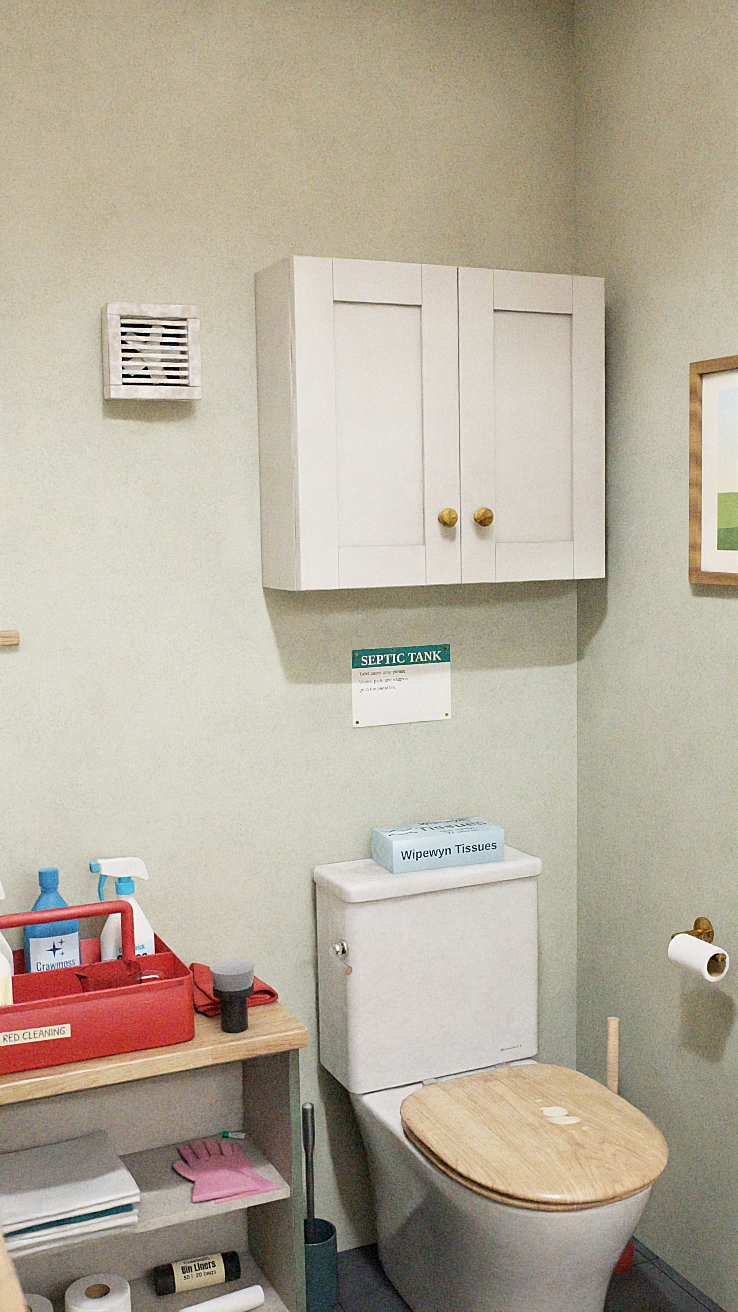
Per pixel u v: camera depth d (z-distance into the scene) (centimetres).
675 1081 245.7
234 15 226.4
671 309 233.0
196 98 225.1
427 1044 240.1
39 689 223.2
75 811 227.7
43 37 213.5
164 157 223.7
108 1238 207.8
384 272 222.1
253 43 228.3
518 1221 196.5
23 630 221.2
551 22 252.5
